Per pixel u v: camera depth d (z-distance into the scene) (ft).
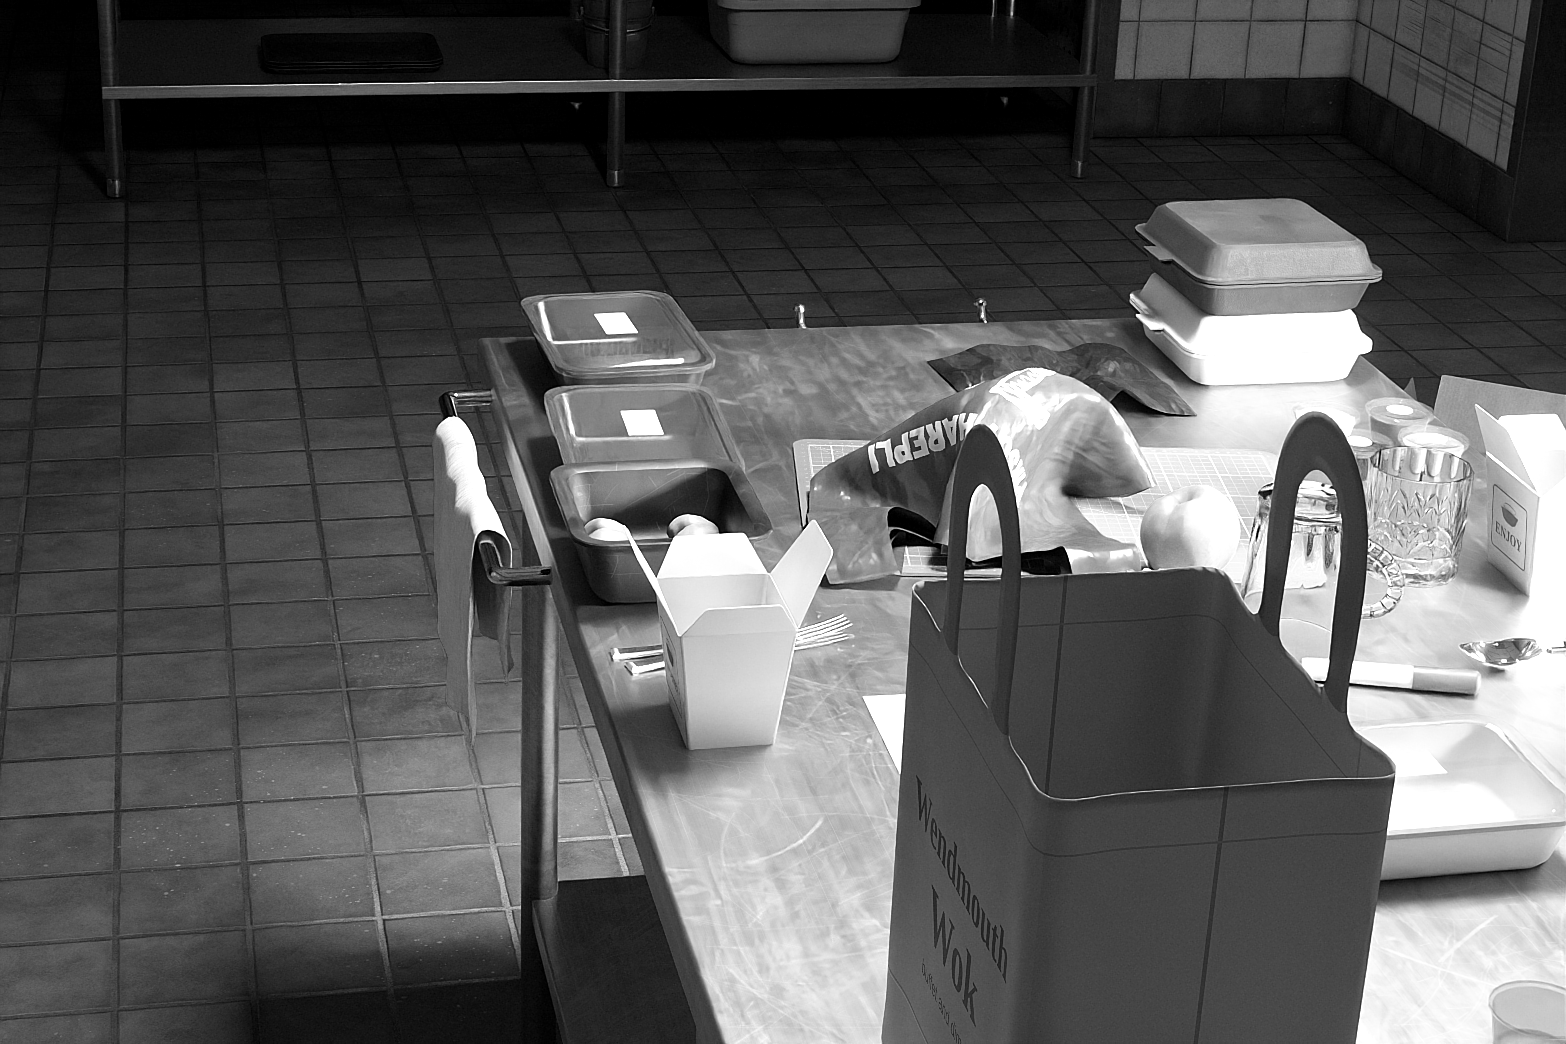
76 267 18.564
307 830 11.555
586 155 21.763
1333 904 4.294
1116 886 4.197
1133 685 5.011
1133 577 4.921
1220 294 8.641
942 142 22.599
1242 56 22.946
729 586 6.502
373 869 11.278
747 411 8.422
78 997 10.301
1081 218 20.674
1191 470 8.080
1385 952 5.615
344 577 13.987
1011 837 4.302
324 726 12.446
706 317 18.114
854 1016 5.316
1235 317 8.734
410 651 13.212
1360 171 22.308
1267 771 4.756
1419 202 21.506
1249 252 8.627
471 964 10.636
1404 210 21.271
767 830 5.987
